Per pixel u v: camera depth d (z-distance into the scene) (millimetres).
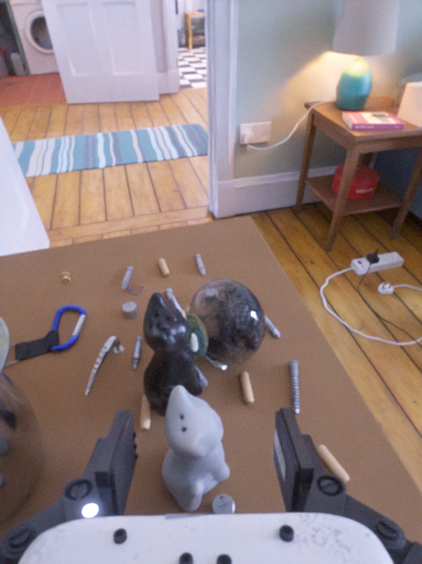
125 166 2361
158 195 2068
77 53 3136
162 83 3535
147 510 248
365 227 1804
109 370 334
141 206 1980
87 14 2943
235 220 519
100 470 130
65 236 1779
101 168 2346
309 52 1465
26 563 87
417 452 986
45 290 415
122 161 2412
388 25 1224
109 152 2528
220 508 238
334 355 343
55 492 257
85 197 2065
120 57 3178
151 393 280
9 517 245
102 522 97
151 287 417
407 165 1621
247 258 454
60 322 379
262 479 263
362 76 1373
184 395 191
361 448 278
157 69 3459
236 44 1359
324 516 99
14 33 4450
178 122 2976
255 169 1771
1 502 206
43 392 318
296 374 320
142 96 3401
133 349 352
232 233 495
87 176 2264
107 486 132
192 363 274
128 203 2006
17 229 1346
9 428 204
